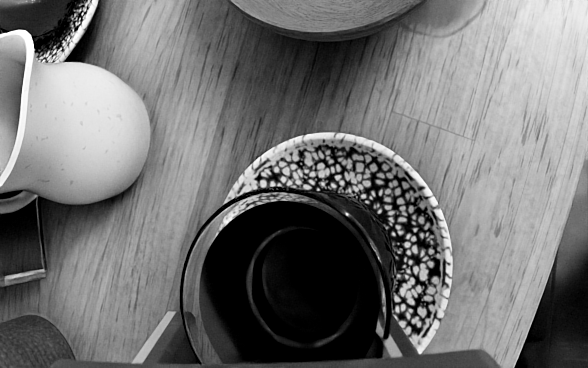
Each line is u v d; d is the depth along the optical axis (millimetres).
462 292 205
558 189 193
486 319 201
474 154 203
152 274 248
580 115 189
